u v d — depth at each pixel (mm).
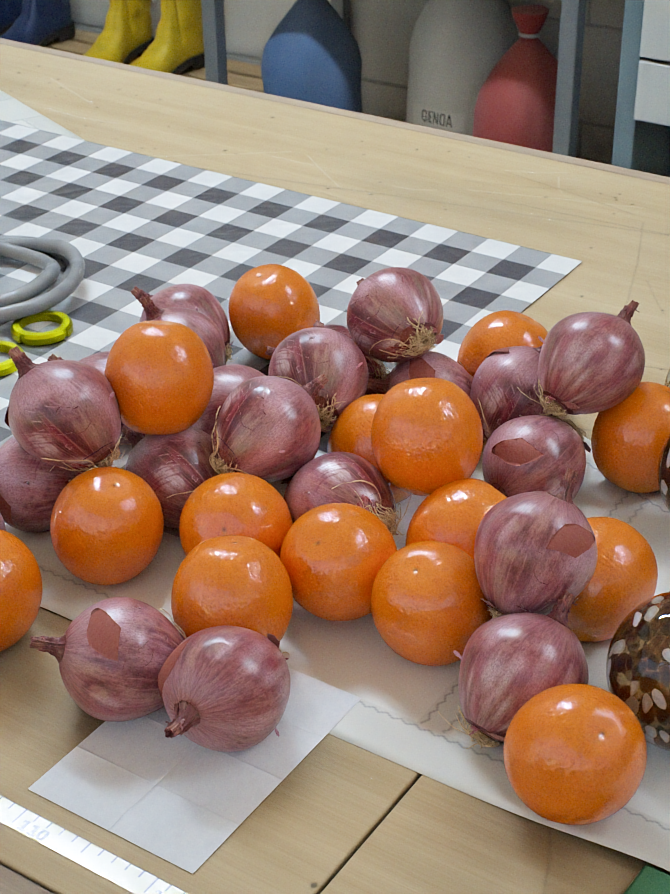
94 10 4239
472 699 943
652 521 1175
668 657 906
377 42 3781
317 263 1574
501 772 948
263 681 929
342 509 1044
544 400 1170
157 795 935
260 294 1345
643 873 869
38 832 911
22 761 963
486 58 3348
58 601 1099
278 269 1361
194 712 923
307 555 1029
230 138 1887
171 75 2096
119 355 1118
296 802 929
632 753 869
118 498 1074
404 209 1693
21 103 2005
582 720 868
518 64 3105
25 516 1139
